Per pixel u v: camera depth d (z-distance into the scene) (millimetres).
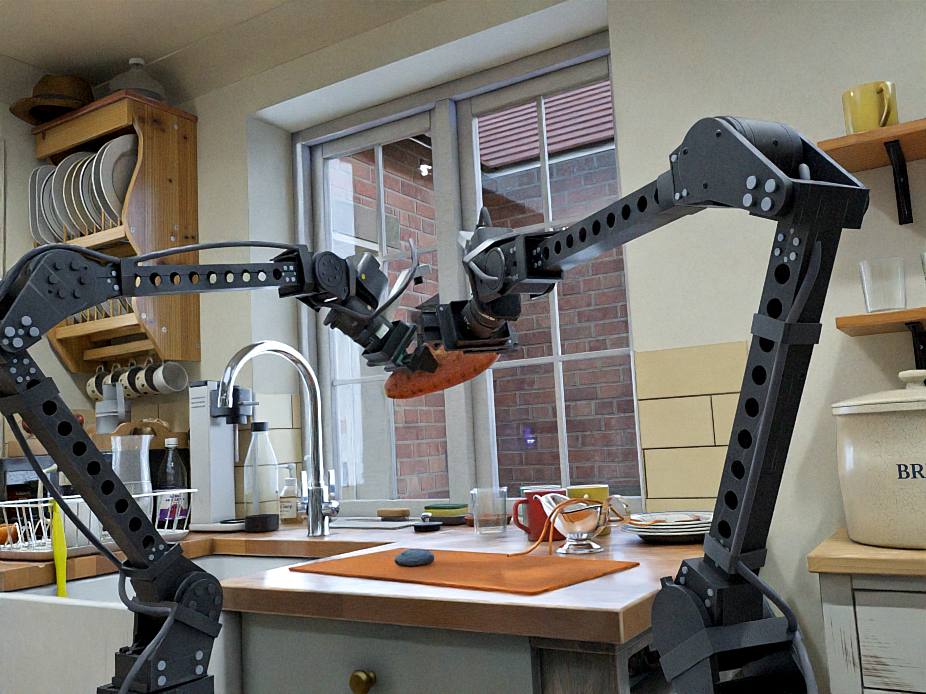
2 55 2397
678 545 1448
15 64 2448
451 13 2037
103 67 2511
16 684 1536
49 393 867
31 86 2538
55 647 1481
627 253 1751
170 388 2361
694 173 680
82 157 2458
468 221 2234
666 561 1276
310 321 2474
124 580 951
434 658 1112
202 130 2500
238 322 2361
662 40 1742
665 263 1705
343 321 1239
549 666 1042
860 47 1535
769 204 599
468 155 2248
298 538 1906
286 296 1190
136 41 2366
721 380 1622
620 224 823
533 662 1042
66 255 876
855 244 1517
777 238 631
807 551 1524
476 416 2178
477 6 1998
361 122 2406
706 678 668
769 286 639
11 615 1560
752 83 1636
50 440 873
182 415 2451
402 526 2017
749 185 618
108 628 1406
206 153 2483
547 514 1479
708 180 664
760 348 648
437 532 1874
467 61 2140
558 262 939
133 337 2607
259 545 1951
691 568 700
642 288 1728
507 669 1053
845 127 1540
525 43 2060
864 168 1503
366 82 2231
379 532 1943
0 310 888
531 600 1025
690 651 683
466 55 2107
